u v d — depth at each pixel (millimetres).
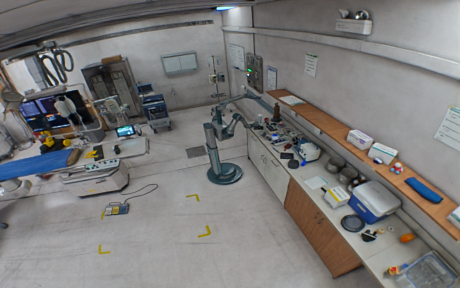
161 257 2168
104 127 4880
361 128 1817
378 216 1396
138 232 2491
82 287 1741
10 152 4160
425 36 971
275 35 2606
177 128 4862
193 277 1938
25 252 2056
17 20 882
